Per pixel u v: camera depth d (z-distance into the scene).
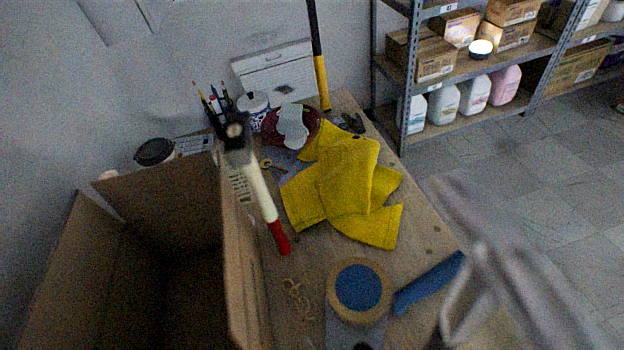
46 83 0.552
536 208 1.545
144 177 0.463
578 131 1.846
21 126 0.466
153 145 0.707
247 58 1.591
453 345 0.304
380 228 0.586
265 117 0.832
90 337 0.375
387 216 0.602
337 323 0.494
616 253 1.341
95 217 0.451
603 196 1.533
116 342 0.415
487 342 0.448
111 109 0.754
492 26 1.622
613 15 1.691
